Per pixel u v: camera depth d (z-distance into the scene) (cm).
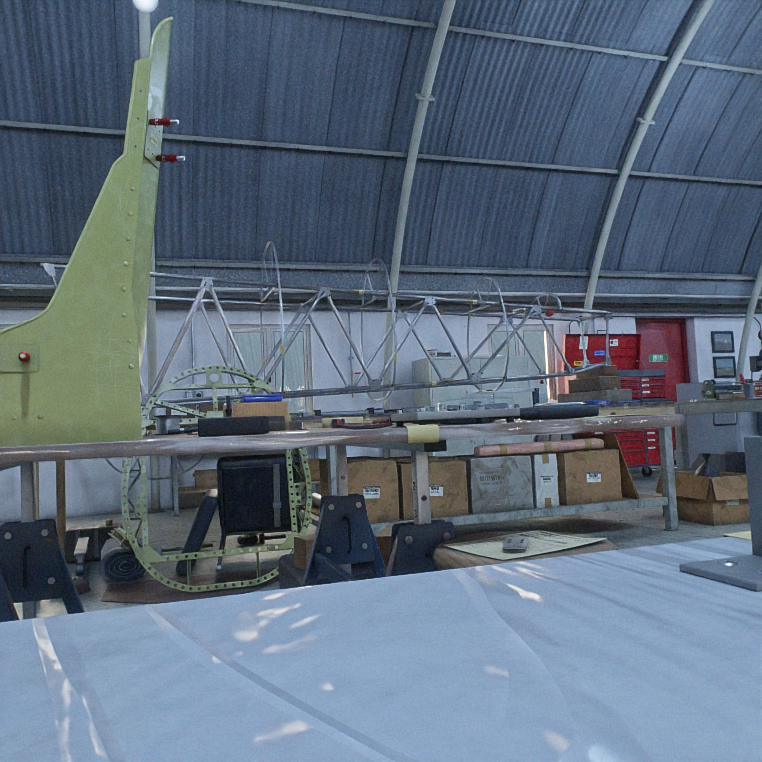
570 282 802.5
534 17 618.3
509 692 15.8
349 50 602.2
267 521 403.5
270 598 25.2
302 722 14.7
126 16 543.2
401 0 580.7
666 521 459.1
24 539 150.2
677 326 934.8
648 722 13.9
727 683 15.7
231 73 591.5
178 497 706.3
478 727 14.1
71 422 90.2
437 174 700.4
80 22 538.9
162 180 630.1
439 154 689.1
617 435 762.7
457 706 15.1
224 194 650.5
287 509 403.0
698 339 919.8
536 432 105.5
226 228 668.0
